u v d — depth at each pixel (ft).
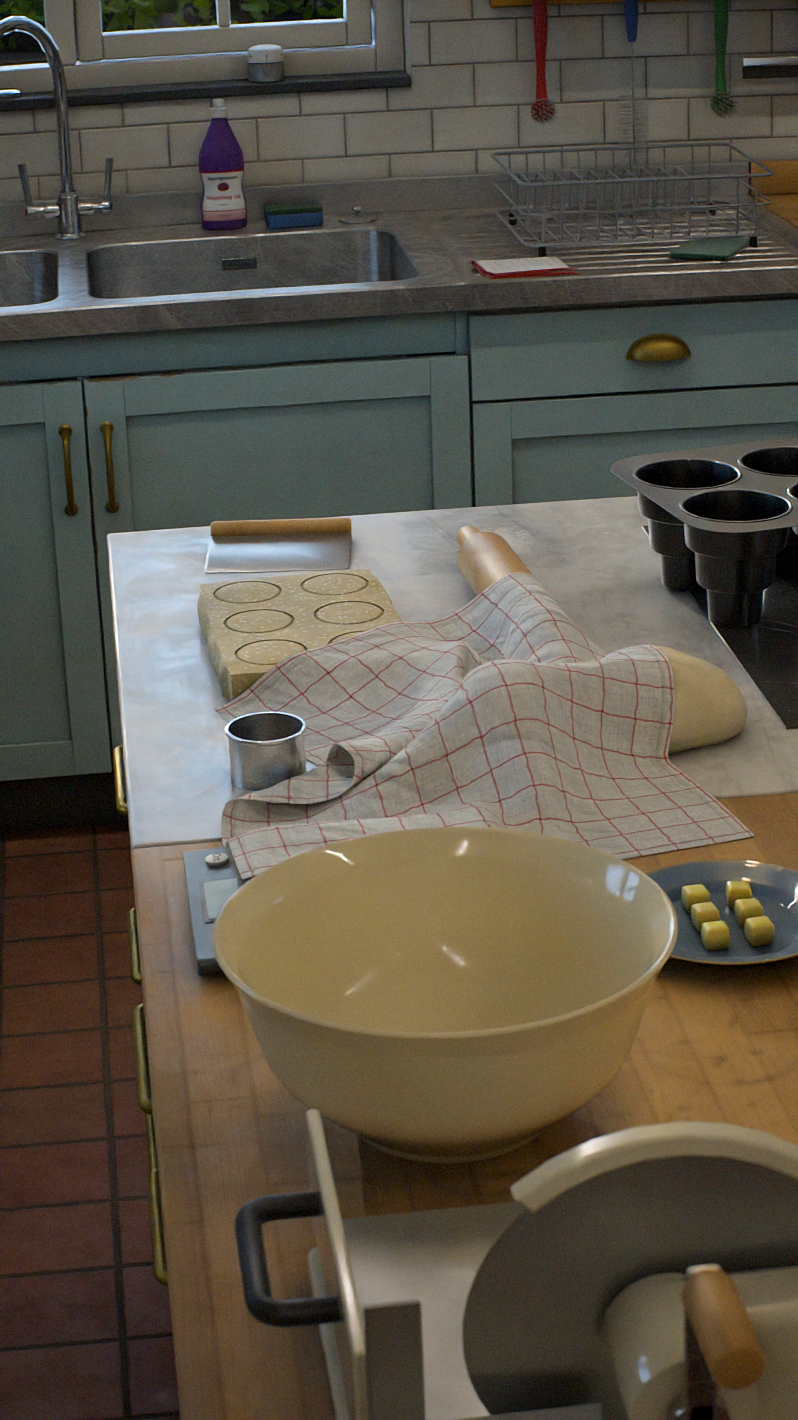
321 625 7.926
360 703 7.545
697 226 14.161
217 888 6.311
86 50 14.401
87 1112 11.198
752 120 14.779
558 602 8.364
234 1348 4.656
